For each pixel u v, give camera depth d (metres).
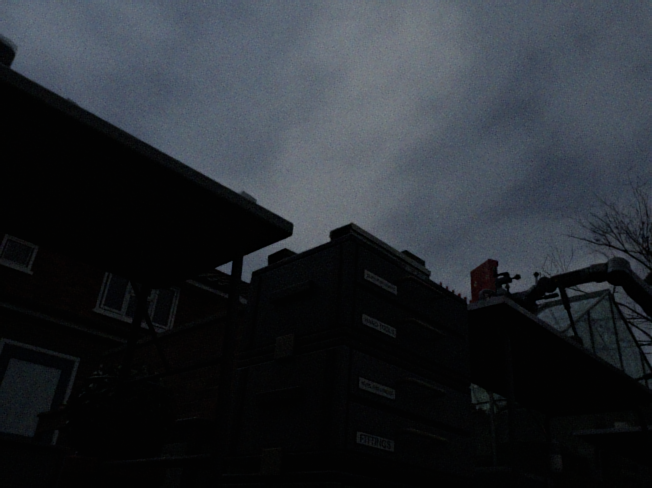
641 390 2.609
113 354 4.988
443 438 1.383
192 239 1.293
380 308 1.424
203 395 3.775
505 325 1.902
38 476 0.802
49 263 11.009
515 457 1.681
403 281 1.507
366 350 1.344
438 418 1.465
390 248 1.598
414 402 1.412
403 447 1.332
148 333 12.087
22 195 1.173
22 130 0.978
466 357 1.660
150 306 12.295
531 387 2.695
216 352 3.873
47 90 0.925
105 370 1.876
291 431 1.297
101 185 1.117
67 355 7.536
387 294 1.463
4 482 0.768
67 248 1.363
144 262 1.422
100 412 1.732
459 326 1.675
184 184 1.093
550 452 2.111
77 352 7.655
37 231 1.313
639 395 2.646
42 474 0.806
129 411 1.762
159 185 1.066
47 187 1.138
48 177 1.105
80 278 11.366
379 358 1.374
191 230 1.256
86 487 1.646
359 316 1.355
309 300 1.441
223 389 1.052
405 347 1.452
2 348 7.013
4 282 10.322
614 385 2.445
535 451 2.133
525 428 3.769
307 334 1.395
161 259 1.400
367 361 1.328
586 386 2.614
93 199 1.167
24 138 0.998
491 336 1.934
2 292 6.964
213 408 3.638
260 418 1.390
